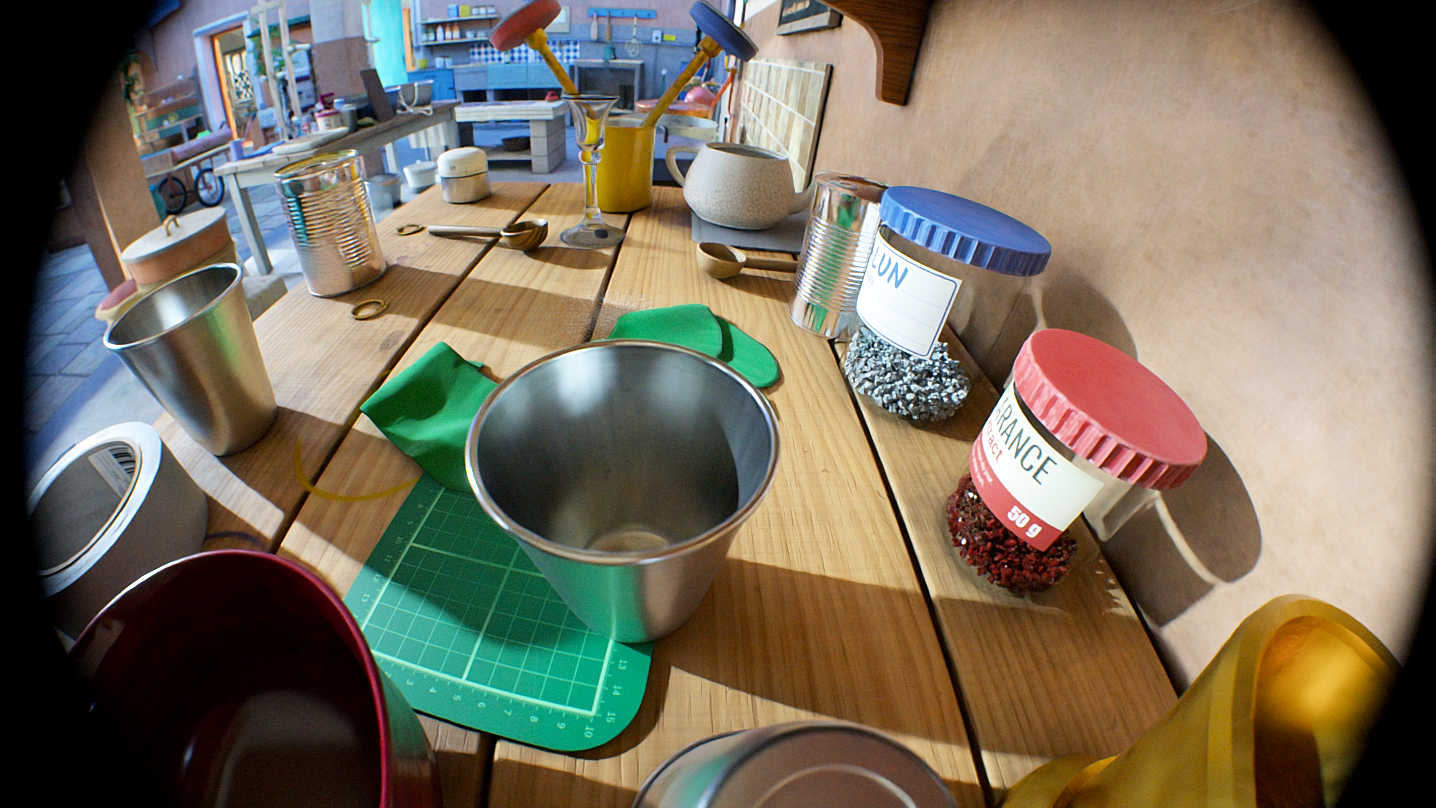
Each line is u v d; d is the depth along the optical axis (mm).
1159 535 198
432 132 2539
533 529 141
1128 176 214
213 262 1074
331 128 1536
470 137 3717
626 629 143
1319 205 108
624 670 158
